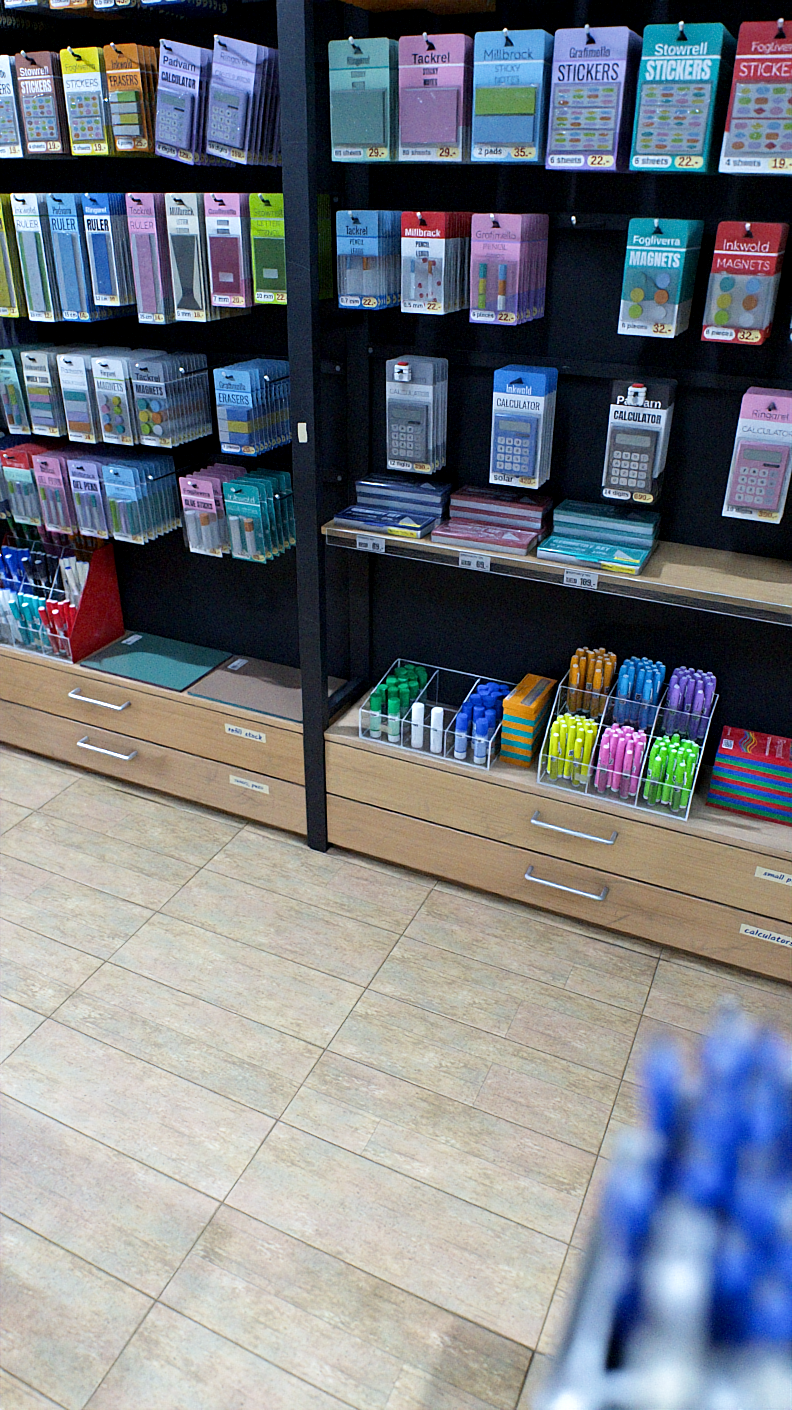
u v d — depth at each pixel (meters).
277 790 2.176
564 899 1.955
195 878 2.112
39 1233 1.378
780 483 1.463
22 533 2.420
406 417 1.683
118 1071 1.643
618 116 1.320
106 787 2.428
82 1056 1.670
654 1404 0.190
